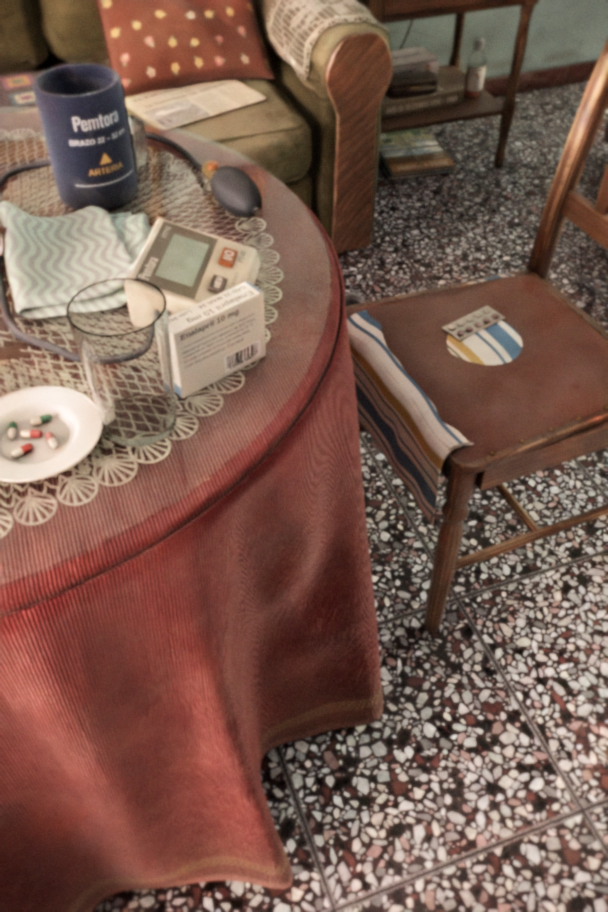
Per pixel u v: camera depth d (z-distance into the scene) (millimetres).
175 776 935
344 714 1255
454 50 2713
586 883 1150
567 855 1176
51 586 616
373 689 1227
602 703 1338
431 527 1598
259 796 971
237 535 757
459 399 1165
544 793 1237
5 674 660
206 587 718
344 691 1222
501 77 2971
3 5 1951
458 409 1154
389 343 1269
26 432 697
